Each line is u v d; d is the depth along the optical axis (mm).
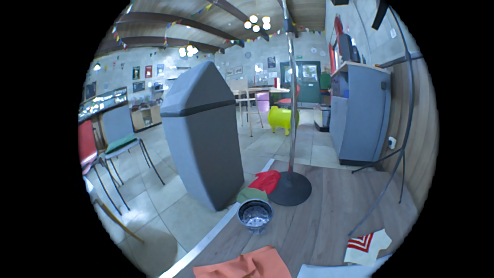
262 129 2154
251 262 191
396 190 248
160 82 3562
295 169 681
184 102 380
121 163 871
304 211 388
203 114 476
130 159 1037
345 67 739
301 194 463
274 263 192
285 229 322
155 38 2169
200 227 458
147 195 566
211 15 2359
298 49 4257
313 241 246
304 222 336
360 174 501
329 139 1521
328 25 2294
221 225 342
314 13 2245
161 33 2173
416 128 199
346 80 926
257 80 5563
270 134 1880
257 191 526
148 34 1744
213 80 497
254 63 5446
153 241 241
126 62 1774
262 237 298
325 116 1719
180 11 1565
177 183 798
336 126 1142
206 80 459
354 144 798
